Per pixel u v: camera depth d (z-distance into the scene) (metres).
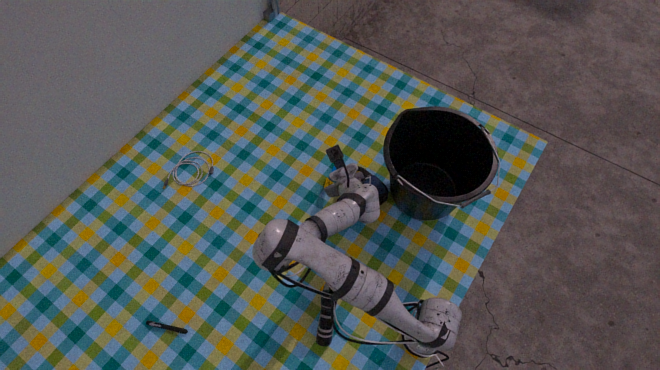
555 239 2.204
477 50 2.853
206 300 1.278
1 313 1.268
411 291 1.283
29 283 1.310
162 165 1.508
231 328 1.238
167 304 1.274
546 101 2.638
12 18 1.023
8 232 1.325
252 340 1.221
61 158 1.349
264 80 1.692
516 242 2.199
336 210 0.997
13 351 1.216
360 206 1.042
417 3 3.083
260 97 1.651
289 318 1.250
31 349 1.218
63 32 1.146
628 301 2.048
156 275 1.317
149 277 1.314
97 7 1.190
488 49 2.856
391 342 1.000
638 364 1.914
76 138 1.358
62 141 1.320
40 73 1.151
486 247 1.346
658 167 2.402
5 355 1.211
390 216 1.402
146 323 1.236
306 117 1.601
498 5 3.062
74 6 1.135
